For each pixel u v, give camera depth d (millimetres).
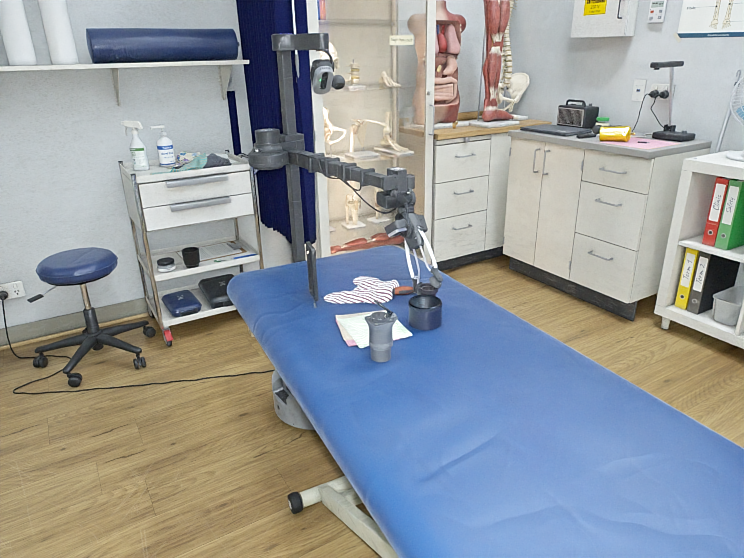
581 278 3054
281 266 1881
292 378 1279
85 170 2713
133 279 3000
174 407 2279
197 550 1621
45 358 2584
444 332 1418
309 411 1179
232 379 2467
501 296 3237
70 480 1898
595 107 3207
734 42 2613
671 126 2850
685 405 2229
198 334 2868
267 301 1618
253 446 2045
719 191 2476
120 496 1825
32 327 2805
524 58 3716
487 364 1272
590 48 3273
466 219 3498
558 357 1296
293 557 1593
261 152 1873
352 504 1563
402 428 1063
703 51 2739
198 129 2928
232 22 2848
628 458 975
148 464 1965
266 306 1587
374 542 1372
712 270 2623
